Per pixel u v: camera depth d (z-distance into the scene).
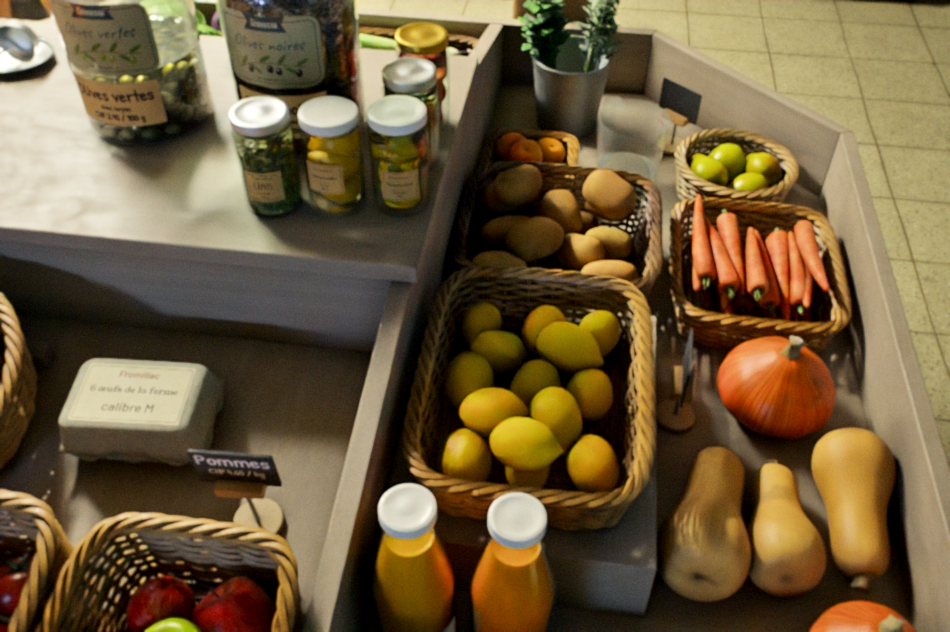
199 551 0.892
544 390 1.041
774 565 1.003
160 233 1.089
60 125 1.258
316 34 1.094
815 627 0.970
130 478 1.062
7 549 0.962
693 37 3.600
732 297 1.409
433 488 0.967
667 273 1.457
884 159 2.992
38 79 1.347
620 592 1.000
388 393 0.994
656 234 1.351
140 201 1.135
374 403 0.971
